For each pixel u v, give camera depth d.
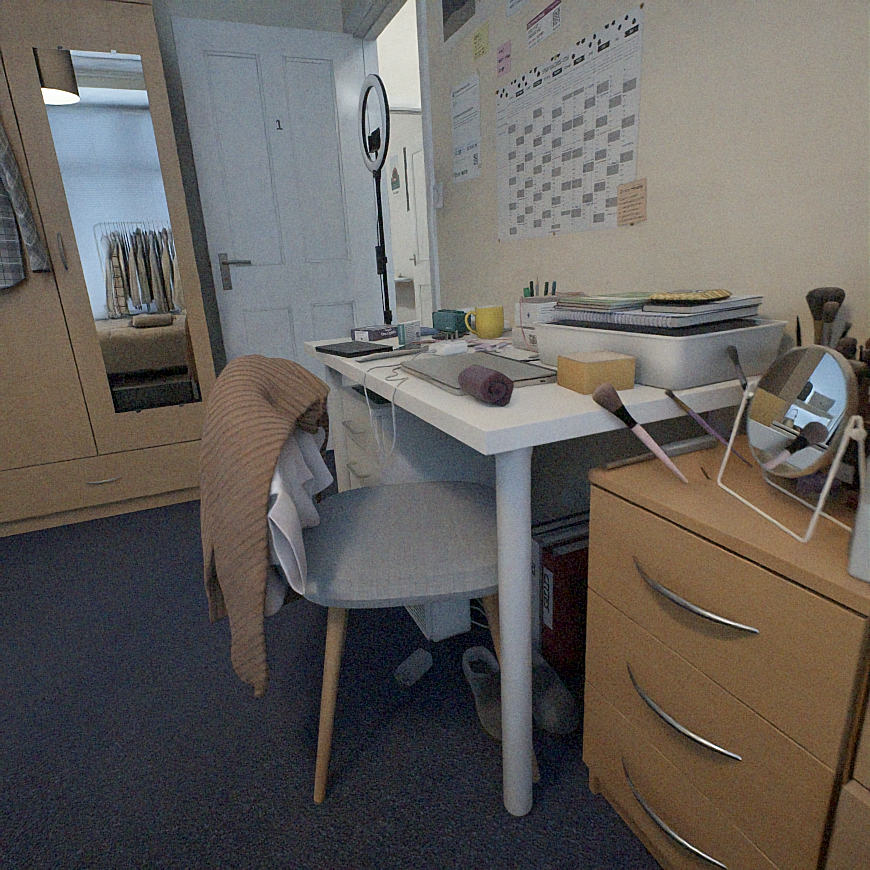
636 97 1.183
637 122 1.192
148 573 1.910
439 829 0.983
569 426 0.777
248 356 0.977
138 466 2.361
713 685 0.694
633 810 0.893
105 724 1.264
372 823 1.001
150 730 1.239
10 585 1.886
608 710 0.910
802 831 0.611
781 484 0.756
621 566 0.819
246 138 2.577
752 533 0.631
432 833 0.977
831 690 0.553
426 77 2.023
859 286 0.855
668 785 0.804
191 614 1.660
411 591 0.914
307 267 2.812
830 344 0.843
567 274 1.492
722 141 1.022
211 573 0.991
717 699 0.692
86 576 1.915
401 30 3.823
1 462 2.163
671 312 0.912
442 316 1.801
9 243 1.952
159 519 2.340
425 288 5.111
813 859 0.604
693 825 0.770
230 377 0.917
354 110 2.718
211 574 0.993
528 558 0.846
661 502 0.723
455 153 1.939
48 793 1.099
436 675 1.353
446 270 2.160
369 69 2.737
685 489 0.758
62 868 0.955
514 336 1.384
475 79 1.744
